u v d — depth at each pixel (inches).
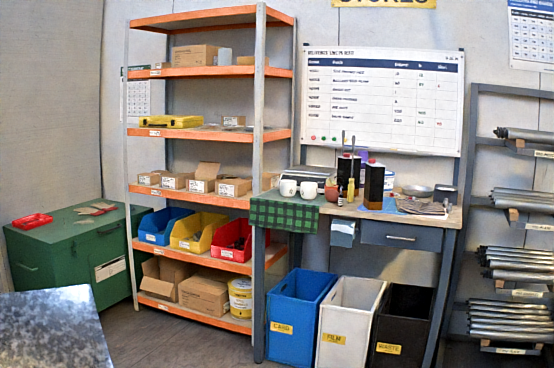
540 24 73.29
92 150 122.08
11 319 36.94
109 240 98.64
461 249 86.66
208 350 89.96
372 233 71.12
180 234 101.59
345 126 92.96
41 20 96.32
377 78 88.39
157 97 114.11
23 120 96.69
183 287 99.27
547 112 76.33
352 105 91.56
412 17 84.94
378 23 88.17
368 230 71.32
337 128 93.75
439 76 83.01
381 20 87.77
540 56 74.72
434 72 83.29
